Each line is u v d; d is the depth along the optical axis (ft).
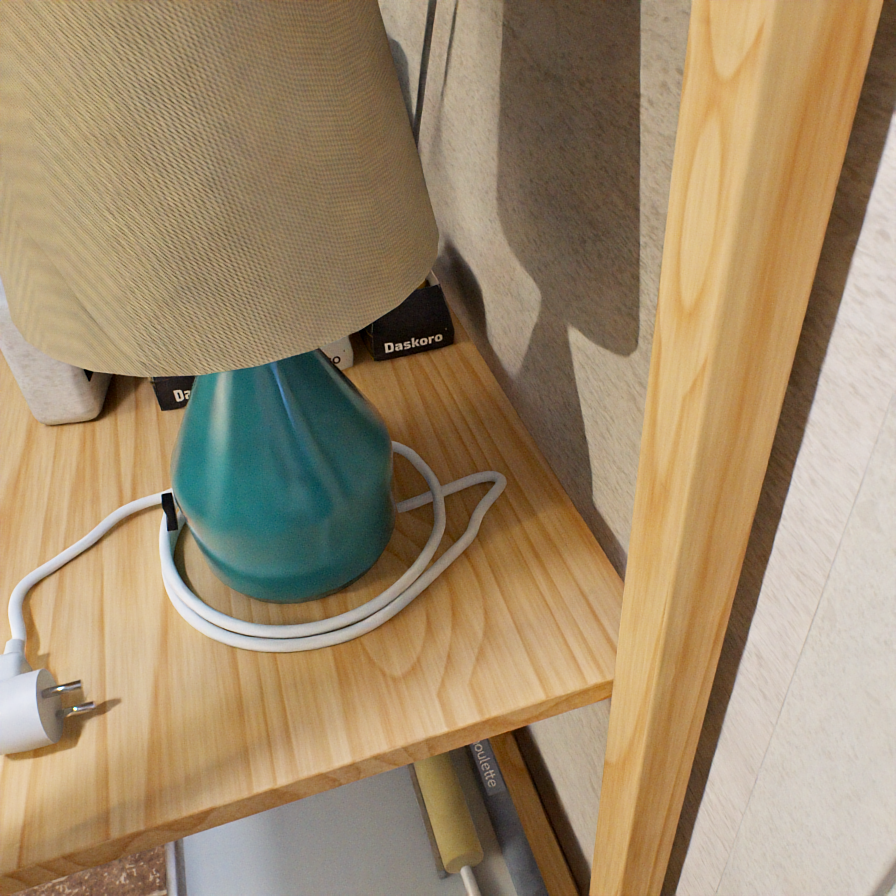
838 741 1.008
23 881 1.236
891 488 0.812
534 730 2.891
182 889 2.538
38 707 1.303
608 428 1.576
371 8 1.036
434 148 2.303
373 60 1.040
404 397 2.043
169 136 0.905
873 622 0.888
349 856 2.748
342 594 1.577
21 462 1.934
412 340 2.149
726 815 1.482
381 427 1.542
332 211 1.021
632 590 1.212
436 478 1.748
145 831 1.255
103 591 1.616
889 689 0.890
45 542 1.728
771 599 1.155
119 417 2.046
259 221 0.975
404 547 1.660
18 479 1.888
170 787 1.299
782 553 1.100
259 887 2.689
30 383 1.925
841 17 0.665
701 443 0.929
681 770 1.443
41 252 1.003
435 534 1.622
